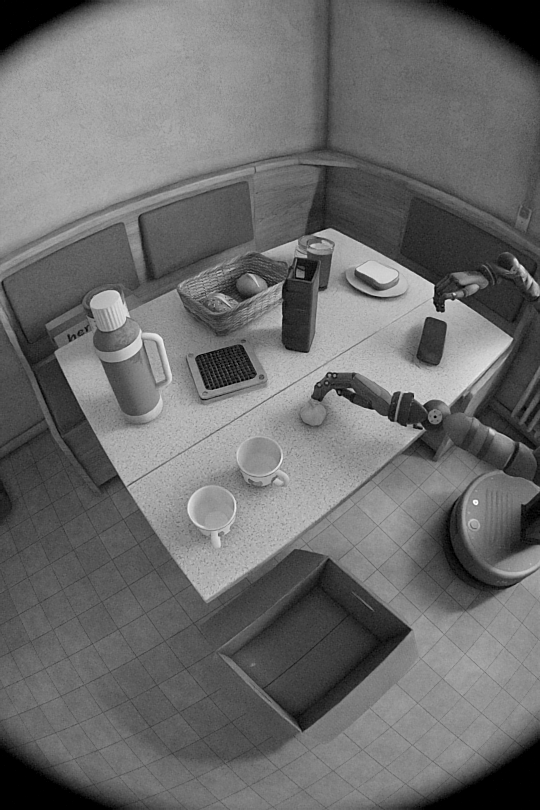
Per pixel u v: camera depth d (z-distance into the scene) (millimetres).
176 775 805
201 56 1055
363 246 1291
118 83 968
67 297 1335
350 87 1384
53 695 960
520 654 1007
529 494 1226
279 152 1612
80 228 1212
